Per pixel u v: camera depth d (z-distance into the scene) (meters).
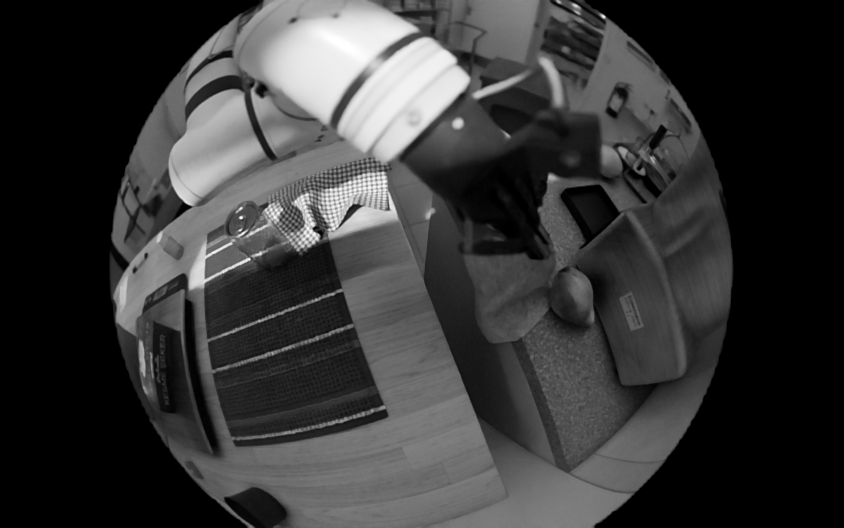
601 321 0.296
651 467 0.066
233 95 0.151
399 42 0.091
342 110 0.116
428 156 0.144
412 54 0.096
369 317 0.323
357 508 0.204
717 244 0.076
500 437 0.469
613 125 1.607
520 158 0.129
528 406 0.311
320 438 0.250
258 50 0.075
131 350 0.175
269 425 0.246
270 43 0.073
